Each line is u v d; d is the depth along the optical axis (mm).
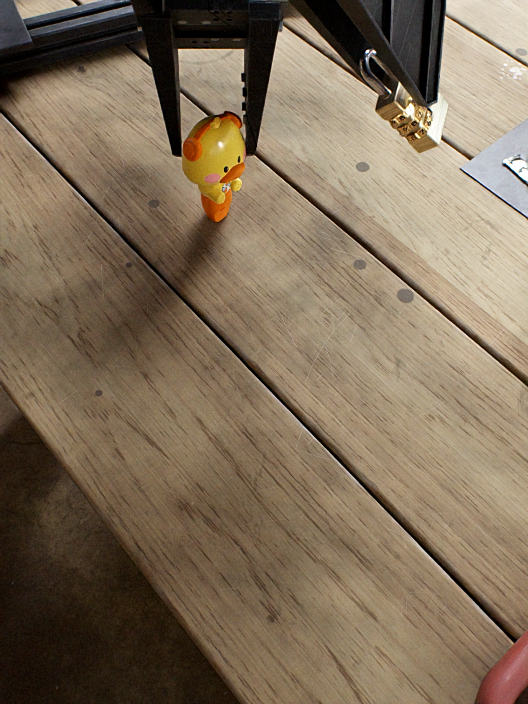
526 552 383
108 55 598
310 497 396
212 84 581
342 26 312
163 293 468
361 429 419
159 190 517
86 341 447
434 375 440
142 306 462
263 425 419
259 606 365
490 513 394
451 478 404
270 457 408
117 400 425
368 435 417
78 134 546
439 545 384
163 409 423
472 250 494
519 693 329
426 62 309
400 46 299
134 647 1092
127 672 1073
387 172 533
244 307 464
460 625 362
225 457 408
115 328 453
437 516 392
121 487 397
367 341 452
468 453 413
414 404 429
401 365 443
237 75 588
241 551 379
